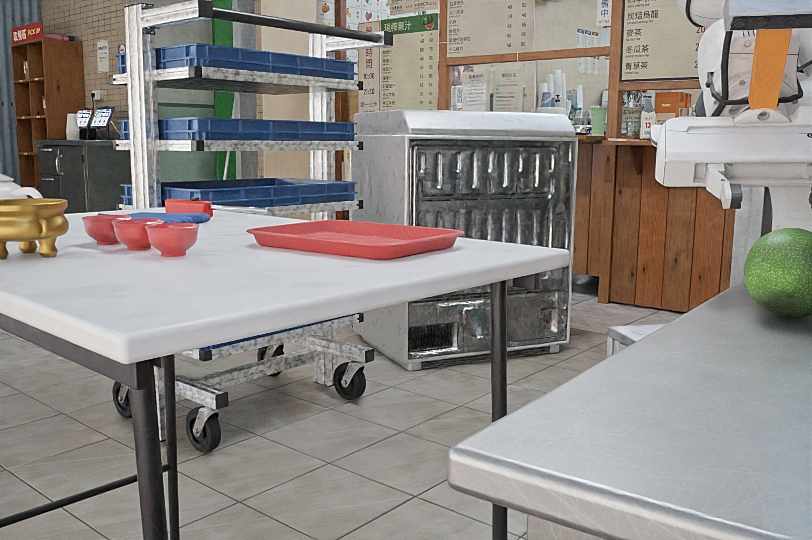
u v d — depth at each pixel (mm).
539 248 957
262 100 4761
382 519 1726
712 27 849
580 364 2961
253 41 4736
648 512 278
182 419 2332
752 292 574
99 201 5556
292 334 2243
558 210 3002
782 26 658
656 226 3869
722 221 3652
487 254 901
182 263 816
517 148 2881
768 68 688
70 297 633
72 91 6088
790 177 695
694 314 591
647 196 3880
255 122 2063
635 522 281
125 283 698
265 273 758
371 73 4940
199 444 2076
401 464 2025
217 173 6247
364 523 1707
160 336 532
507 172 2879
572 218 3028
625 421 361
